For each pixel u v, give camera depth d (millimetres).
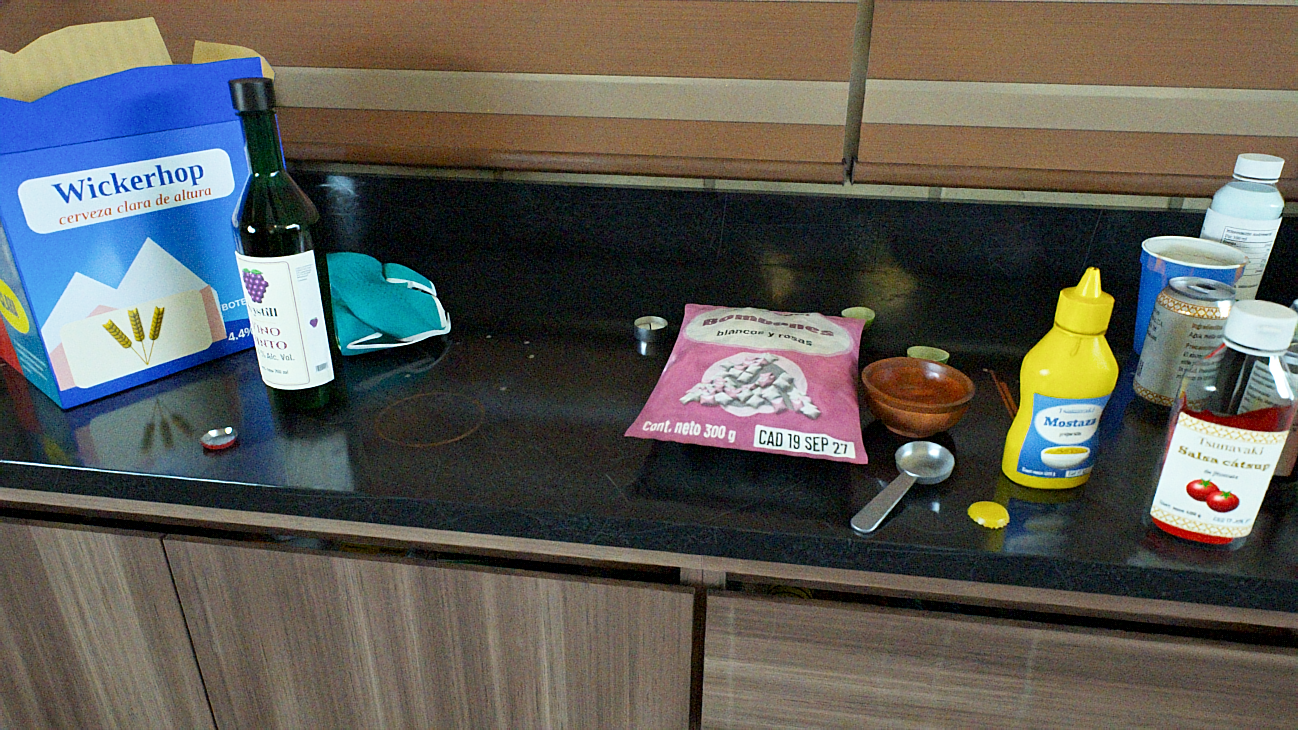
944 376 826
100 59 947
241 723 868
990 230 1144
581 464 752
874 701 736
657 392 786
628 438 792
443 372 908
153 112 813
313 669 819
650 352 955
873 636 706
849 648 715
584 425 812
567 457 762
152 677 857
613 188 1193
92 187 795
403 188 1237
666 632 736
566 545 711
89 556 797
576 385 884
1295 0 959
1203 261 942
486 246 1258
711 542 681
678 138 1122
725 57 1071
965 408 772
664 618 730
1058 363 676
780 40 1054
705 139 1118
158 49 990
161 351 883
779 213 1175
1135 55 1005
